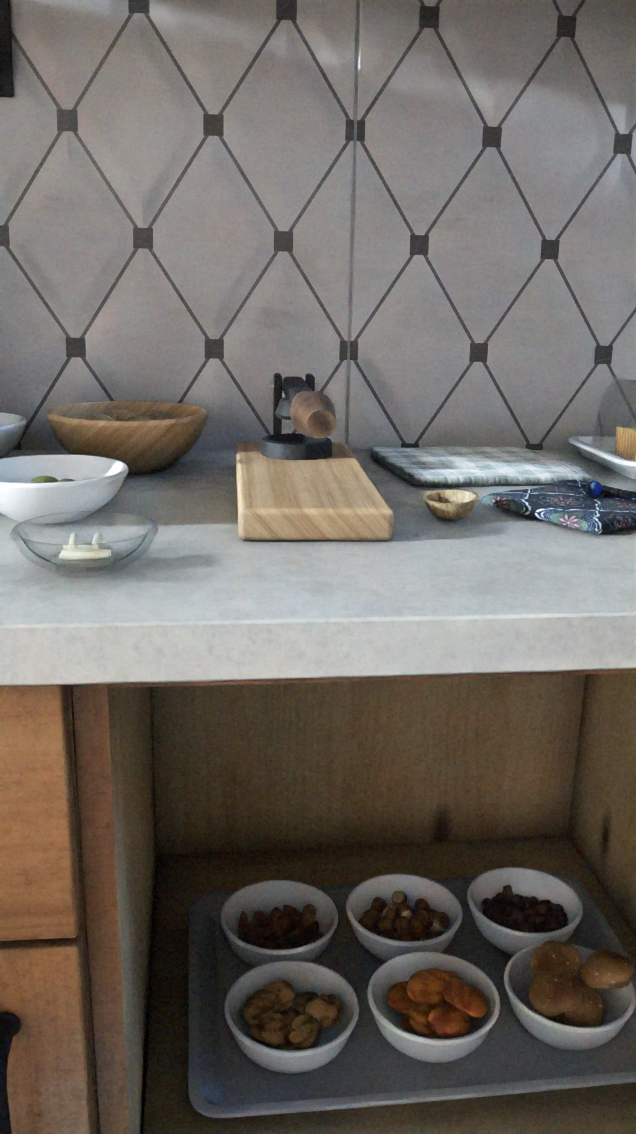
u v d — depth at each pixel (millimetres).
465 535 586
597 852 935
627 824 869
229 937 771
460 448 850
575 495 658
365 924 810
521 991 748
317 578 495
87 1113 524
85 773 487
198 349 835
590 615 453
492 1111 663
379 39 782
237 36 769
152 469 744
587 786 959
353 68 786
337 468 677
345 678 489
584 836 967
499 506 650
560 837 1003
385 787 968
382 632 442
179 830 954
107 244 802
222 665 437
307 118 792
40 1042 507
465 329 857
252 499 576
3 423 796
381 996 730
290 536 560
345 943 828
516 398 880
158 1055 707
